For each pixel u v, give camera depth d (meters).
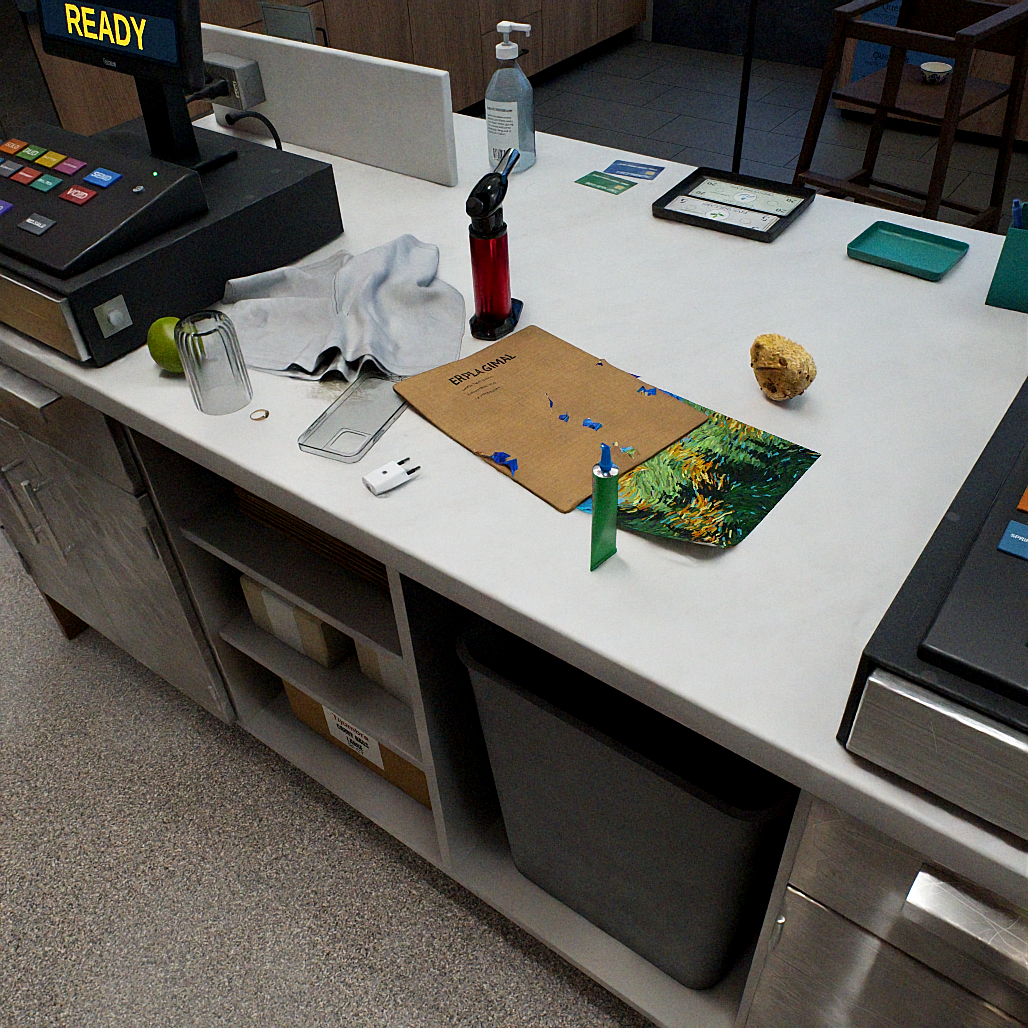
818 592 0.820
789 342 1.002
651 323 1.165
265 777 1.710
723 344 1.122
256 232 1.251
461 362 1.107
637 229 1.359
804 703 0.735
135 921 1.521
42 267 1.109
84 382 1.126
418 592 1.025
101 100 2.720
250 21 3.012
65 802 1.690
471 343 1.149
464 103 3.966
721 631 0.793
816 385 1.051
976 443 0.963
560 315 1.189
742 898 1.051
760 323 1.153
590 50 4.682
